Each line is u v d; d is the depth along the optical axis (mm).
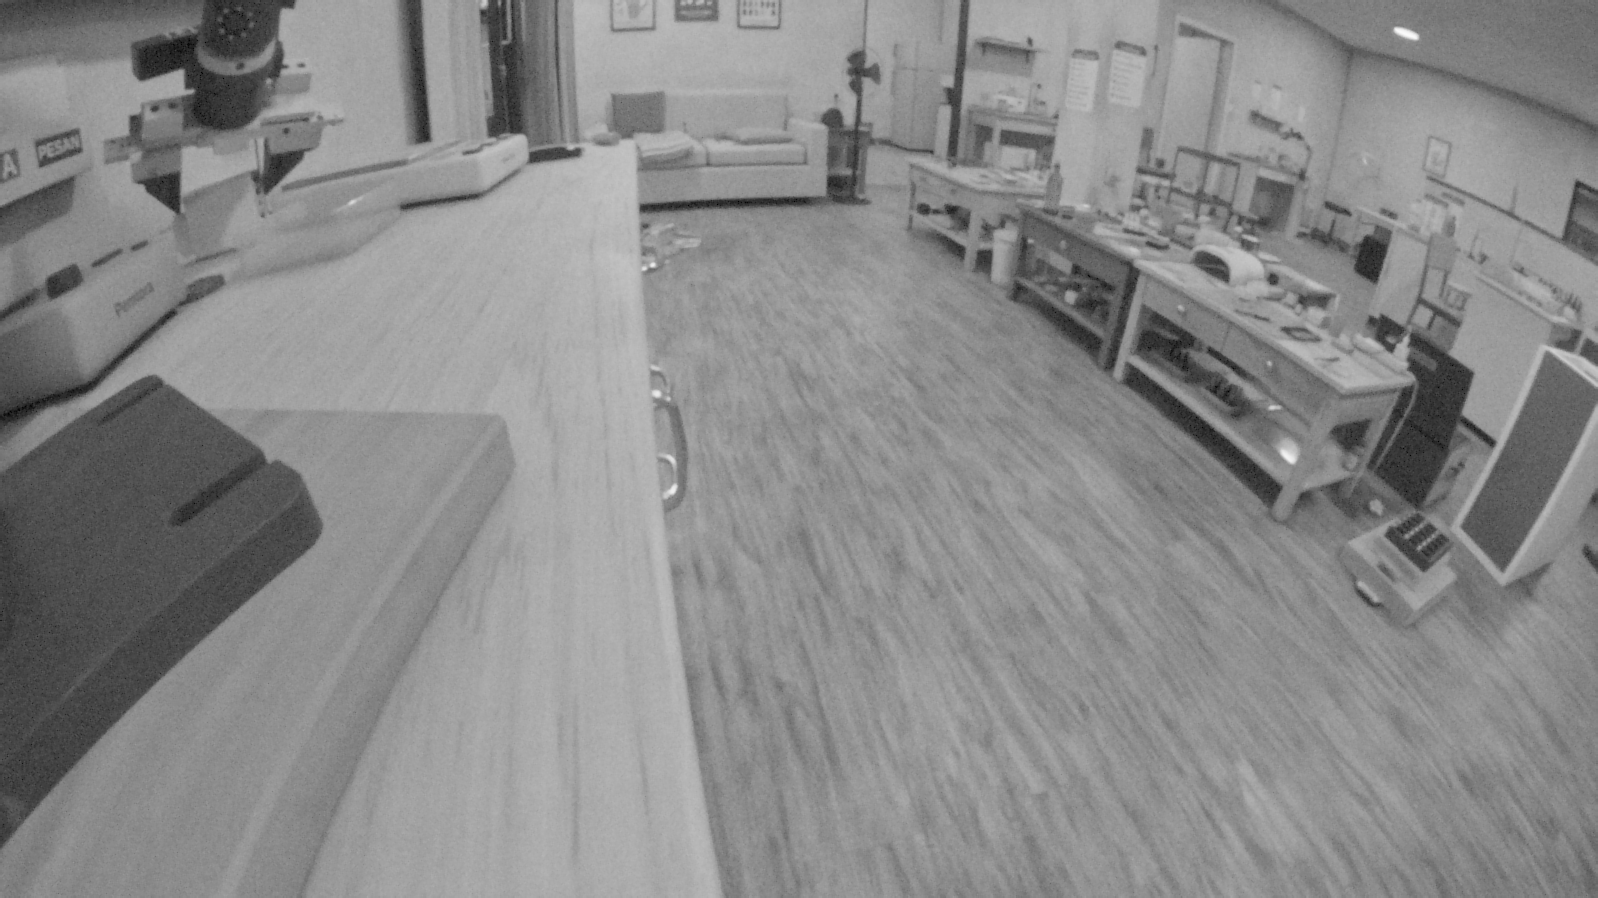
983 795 866
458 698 86
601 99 4197
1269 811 761
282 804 55
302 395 166
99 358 173
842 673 1075
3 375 137
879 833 819
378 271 275
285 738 60
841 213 4052
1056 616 1182
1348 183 5680
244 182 348
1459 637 984
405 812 69
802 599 1225
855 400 1898
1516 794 583
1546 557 1109
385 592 85
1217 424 1640
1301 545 1334
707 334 2286
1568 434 862
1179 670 1044
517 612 102
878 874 764
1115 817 808
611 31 3924
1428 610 1081
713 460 1617
